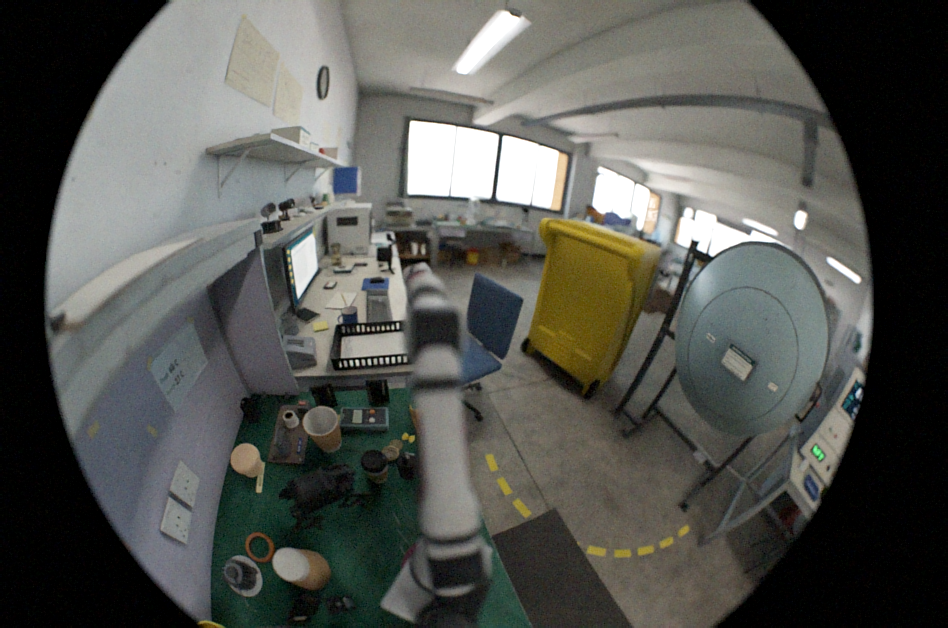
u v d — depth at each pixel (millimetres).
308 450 542
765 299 428
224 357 521
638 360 2329
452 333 258
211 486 285
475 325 1664
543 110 3557
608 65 1181
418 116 3730
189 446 269
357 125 3551
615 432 1473
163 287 170
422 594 185
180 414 275
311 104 1202
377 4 994
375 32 1448
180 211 339
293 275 991
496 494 1098
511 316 1398
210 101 310
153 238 252
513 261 5221
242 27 240
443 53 1993
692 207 6139
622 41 918
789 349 303
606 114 2874
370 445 612
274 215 1010
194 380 357
